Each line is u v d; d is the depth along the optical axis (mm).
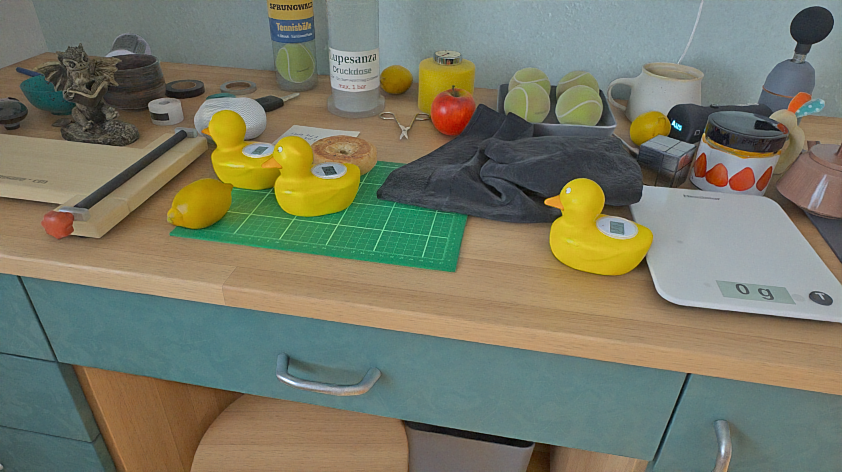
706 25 916
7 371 679
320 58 1063
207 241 584
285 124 853
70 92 727
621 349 476
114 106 859
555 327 486
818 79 928
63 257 554
